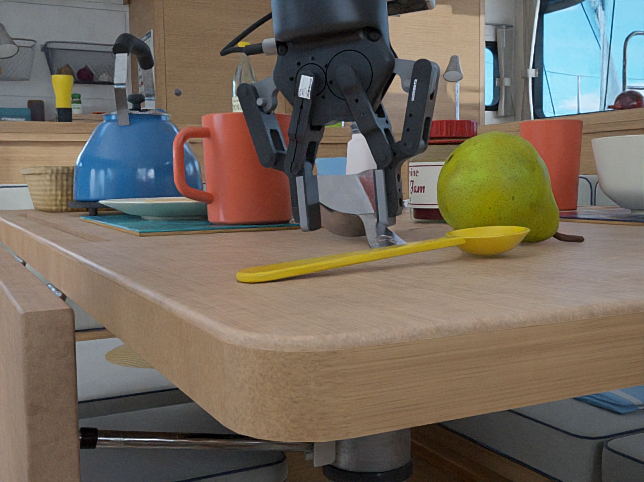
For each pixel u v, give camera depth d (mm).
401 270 357
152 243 534
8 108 3268
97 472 1043
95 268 406
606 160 712
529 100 4494
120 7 3620
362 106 491
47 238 599
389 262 391
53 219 906
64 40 3519
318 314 245
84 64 3564
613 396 1222
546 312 246
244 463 1070
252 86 524
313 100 505
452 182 464
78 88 3559
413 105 484
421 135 487
